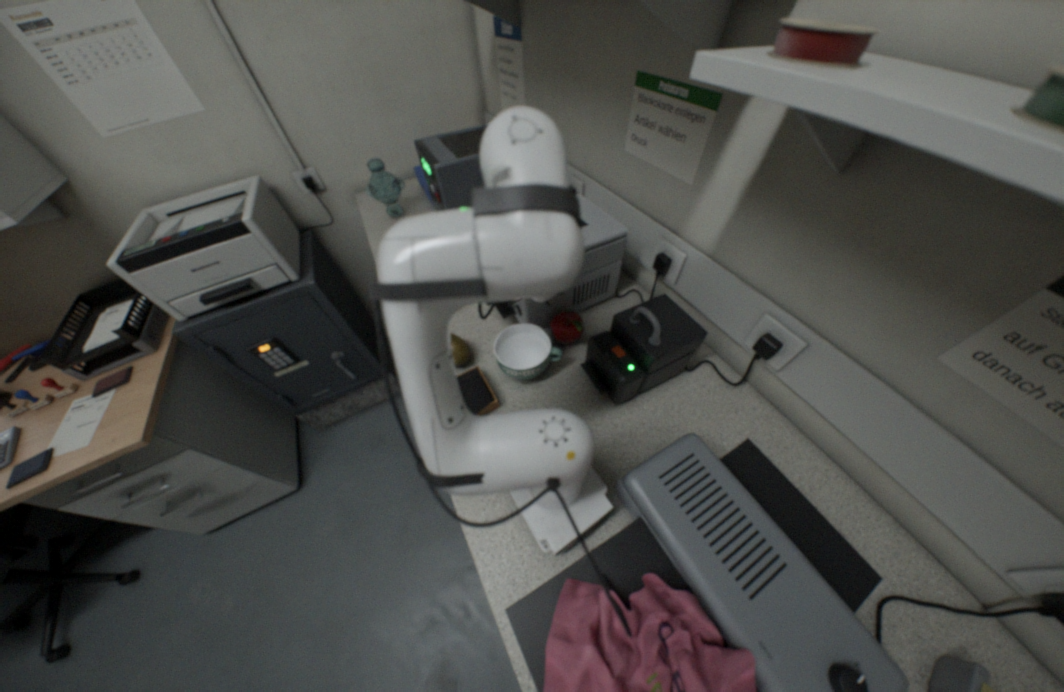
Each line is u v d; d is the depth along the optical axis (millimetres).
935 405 377
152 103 782
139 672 944
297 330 1097
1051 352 272
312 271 1042
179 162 900
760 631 327
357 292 1549
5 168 612
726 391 629
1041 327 272
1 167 603
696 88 487
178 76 776
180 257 789
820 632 323
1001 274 285
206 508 1105
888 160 329
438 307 242
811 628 325
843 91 197
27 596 1056
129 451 747
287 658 996
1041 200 244
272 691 940
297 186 1119
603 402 620
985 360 319
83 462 704
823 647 314
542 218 226
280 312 1020
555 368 673
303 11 821
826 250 424
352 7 867
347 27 893
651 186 662
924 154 301
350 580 1145
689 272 655
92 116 729
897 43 282
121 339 882
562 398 627
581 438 293
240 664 979
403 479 1383
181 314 883
